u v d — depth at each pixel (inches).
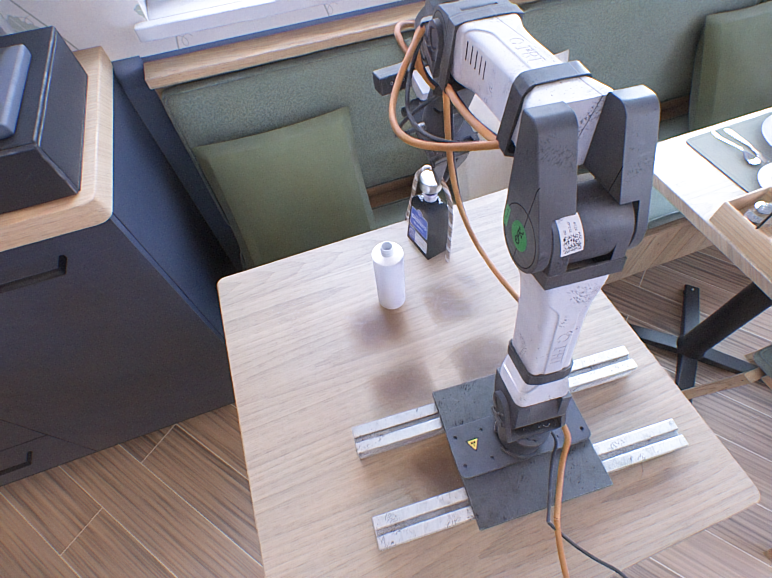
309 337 29.91
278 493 24.39
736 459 51.34
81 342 34.55
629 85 53.99
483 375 27.75
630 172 11.45
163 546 48.76
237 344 29.87
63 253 27.24
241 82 37.97
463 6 16.00
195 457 54.08
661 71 54.44
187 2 35.62
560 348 15.95
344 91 41.60
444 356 28.63
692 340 54.79
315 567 22.32
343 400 27.26
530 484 22.35
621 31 47.32
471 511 21.97
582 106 11.38
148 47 35.62
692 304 61.54
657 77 54.88
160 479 52.82
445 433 25.82
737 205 33.59
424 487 24.21
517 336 17.47
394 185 57.33
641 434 23.73
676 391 26.58
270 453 25.65
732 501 23.11
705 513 22.85
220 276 50.09
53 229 24.72
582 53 47.55
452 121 18.95
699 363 58.22
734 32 48.77
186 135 39.71
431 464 24.87
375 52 40.16
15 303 29.04
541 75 11.95
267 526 23.49
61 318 31.66
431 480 24.39
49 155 22.59
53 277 26.62
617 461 23.01
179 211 42.14
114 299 32.06
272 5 35.43
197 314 37.09
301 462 25.27
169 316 35.90
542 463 22.89
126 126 35.05
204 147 39.33
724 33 48.84
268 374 28.50
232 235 55.68
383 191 57.49
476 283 31.78
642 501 23.31
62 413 41.76
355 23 38.56
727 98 52.05
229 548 48.38
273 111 40.38
